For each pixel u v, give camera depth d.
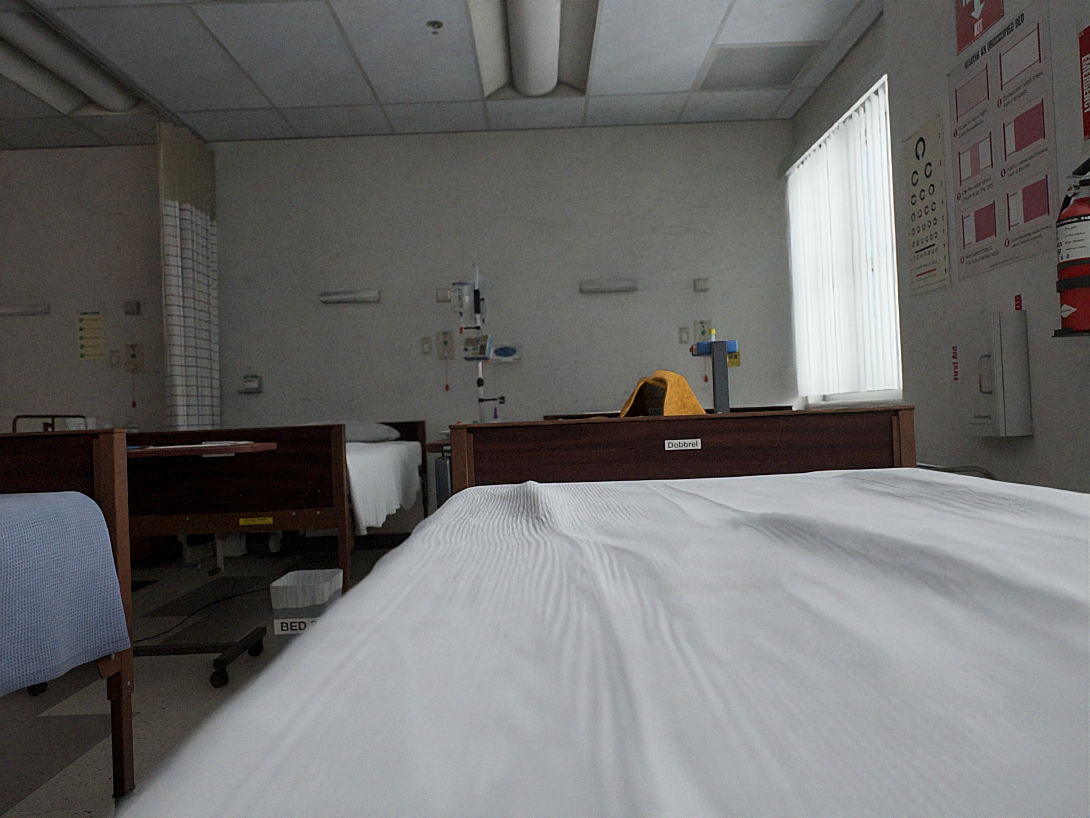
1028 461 2.248
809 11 3.902
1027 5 2.166
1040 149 2.136
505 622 0.521
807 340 5.000
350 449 3.722
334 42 4.017
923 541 0.739
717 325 5.332
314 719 0.364
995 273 2.371
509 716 0.362
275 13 3.712
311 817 0.278
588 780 0.298
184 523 3.019
